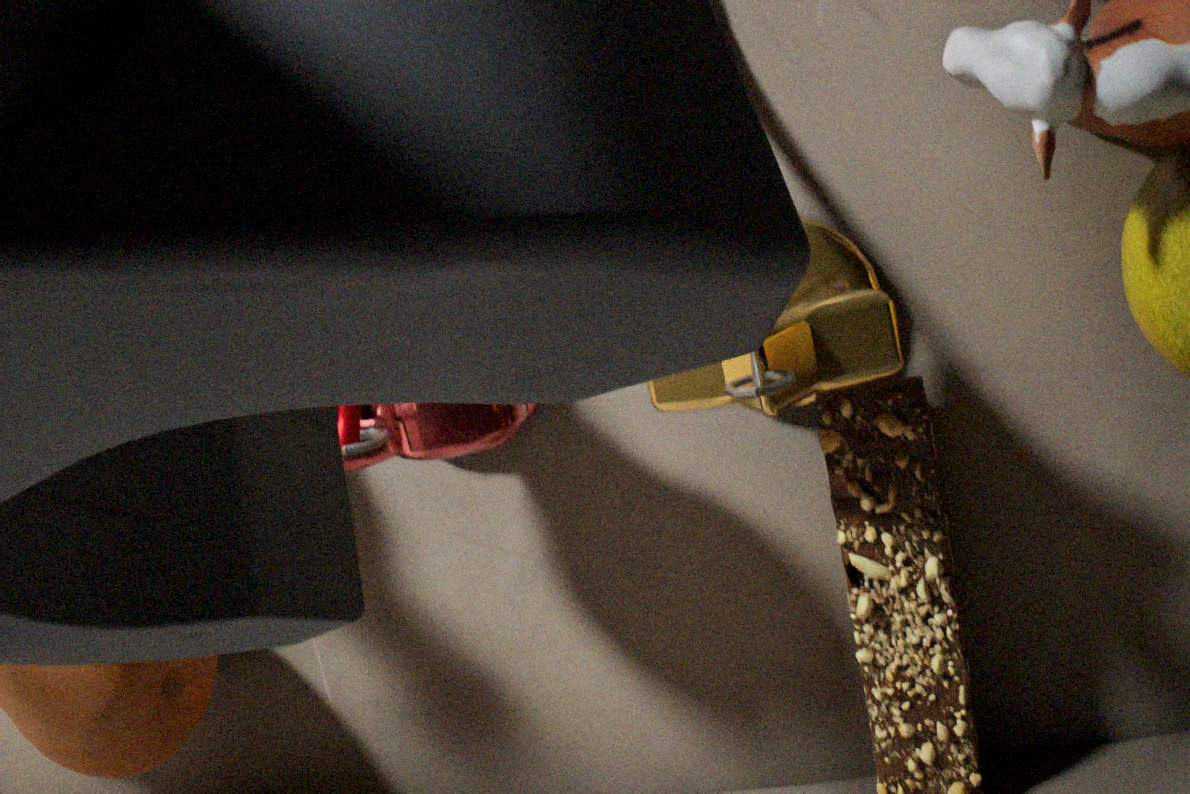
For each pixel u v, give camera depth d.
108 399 0.120
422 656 0.422
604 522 0.401
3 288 0.105
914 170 0.366
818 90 0.370
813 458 0.383
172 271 0.108
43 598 0.159
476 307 0.124
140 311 0.111
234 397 0.124
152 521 0.177
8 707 0.394
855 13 0.365
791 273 0.145
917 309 0.371
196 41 0.122
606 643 0.406
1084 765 0.362
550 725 0.415
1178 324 0.297
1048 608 0.371
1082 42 0.286
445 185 0.119
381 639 0.425
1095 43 0.288
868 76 0.366
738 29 0.373
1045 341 0.363
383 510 0.419
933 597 0.348
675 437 0.393
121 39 0.136
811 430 0.382
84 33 0.128
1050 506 0.368
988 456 0.370
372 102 0.122
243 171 0.113
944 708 0.350
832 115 0.370
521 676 0.415
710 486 0.392
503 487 0.408
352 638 0.428
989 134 0.360
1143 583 0.363
